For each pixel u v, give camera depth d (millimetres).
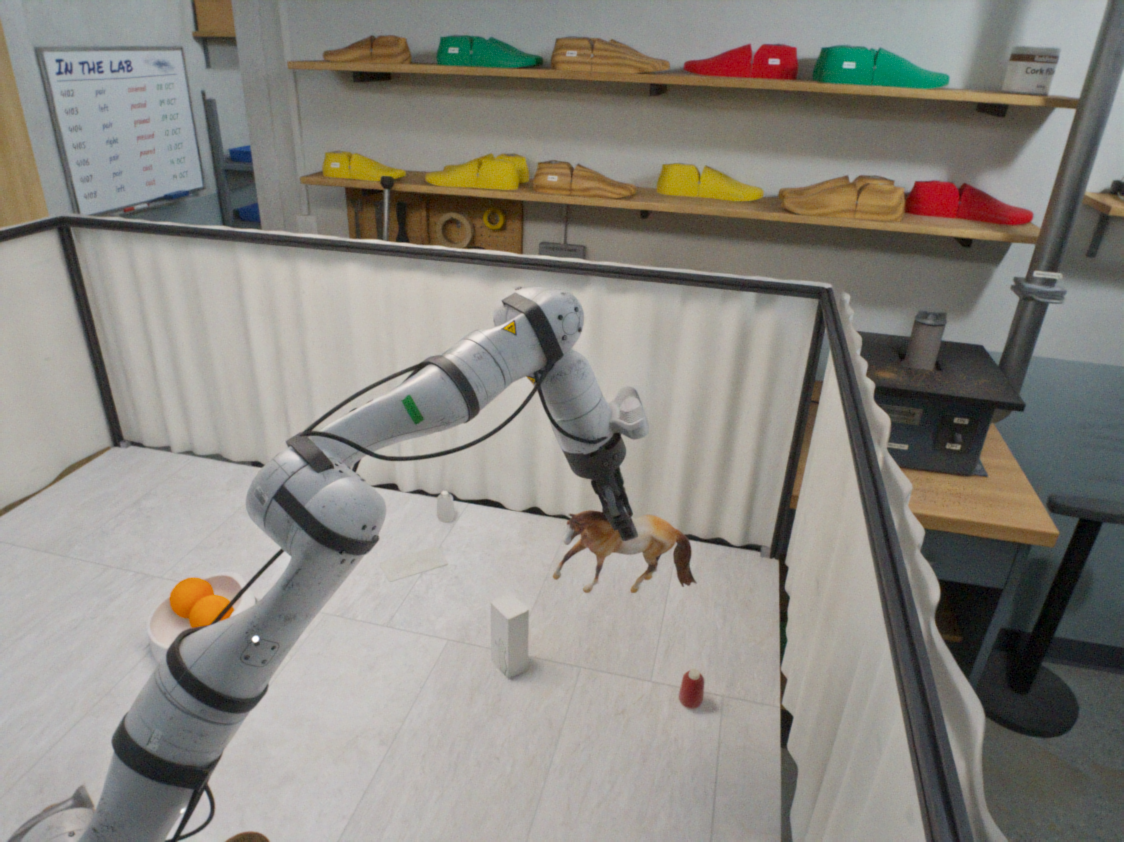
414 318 1634
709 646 1390
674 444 1618
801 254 2110
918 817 569
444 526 1708
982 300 2046
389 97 2192
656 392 1575
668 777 1135
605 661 1348
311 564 630
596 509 1743
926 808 436
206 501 1764
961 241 1833
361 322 1663
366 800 1082
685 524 1696
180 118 3489
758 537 1676
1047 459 2192
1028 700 2280
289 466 651
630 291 1485
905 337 1963
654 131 2061
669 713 1246
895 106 1894
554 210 2223
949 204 1873
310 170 2351
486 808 1078
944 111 1873
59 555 1561
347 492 642
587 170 1956
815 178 2015
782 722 2094
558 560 1609
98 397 1924
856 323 2156
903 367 1775
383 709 1234
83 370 1868
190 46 3496
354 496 642
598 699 1269
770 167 2030
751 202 1971
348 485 649
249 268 1676
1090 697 2335
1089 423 2118
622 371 1563
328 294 1668
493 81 2104
